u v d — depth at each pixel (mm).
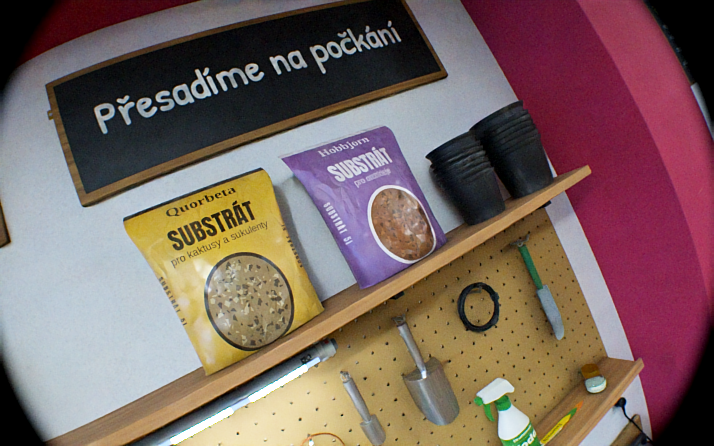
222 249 516
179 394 448
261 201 586
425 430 684
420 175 819
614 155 780
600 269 947
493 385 674
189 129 661
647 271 811
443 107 878
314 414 627
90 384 544
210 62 697
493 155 766
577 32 726
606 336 917
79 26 609
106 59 648
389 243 587
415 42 870
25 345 517
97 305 572
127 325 582
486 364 753
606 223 874
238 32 728
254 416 596
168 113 654
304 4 812
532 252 848
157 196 638
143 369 577
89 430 456
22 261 541
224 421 579
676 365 796
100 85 621
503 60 948
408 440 670
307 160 627
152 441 444
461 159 678
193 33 715
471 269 784
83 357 549
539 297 787
